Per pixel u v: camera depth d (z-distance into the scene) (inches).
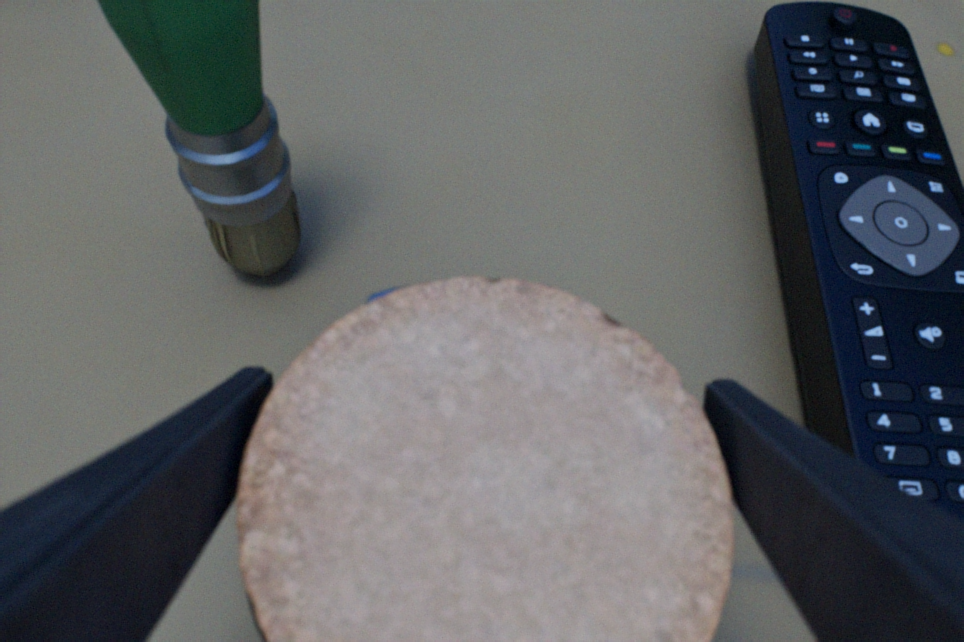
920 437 6.43
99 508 2.41
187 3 4.52
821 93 8.46
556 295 4.06
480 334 3.90
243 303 7.54
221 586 6.19
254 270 7.23
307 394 3.65
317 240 8.00
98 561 2.29
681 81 9.70
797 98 8.49
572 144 8.99
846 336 6.93
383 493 3.44
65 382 6.97
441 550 3.33
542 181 8.66
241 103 5.51
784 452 3.11
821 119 8.30
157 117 8.68
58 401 6.87
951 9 10.93
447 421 3.64
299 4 9.85
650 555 3.39
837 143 8.10
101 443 6.71
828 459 2.96
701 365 7.61
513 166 8.74
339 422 3.59
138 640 2.58
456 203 8.40
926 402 6.62
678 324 7.83
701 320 7.88
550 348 3.89
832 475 2.81
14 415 6.77
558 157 8.87
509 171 8.70
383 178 8.50
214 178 6.03
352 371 3.74
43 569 2.05
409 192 8.43
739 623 6.37
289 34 9.55
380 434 3.58
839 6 9.34
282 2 9.85
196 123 5.53
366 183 8.44
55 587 2.06
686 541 3.44
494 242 8.17
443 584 3.26
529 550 3.36
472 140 8.90
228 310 7.49
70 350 7.14
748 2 10.64
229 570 6.26
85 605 2.22
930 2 10.98
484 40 9.79
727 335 7.81
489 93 9.31
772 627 6.37
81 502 2.40
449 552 3.33
